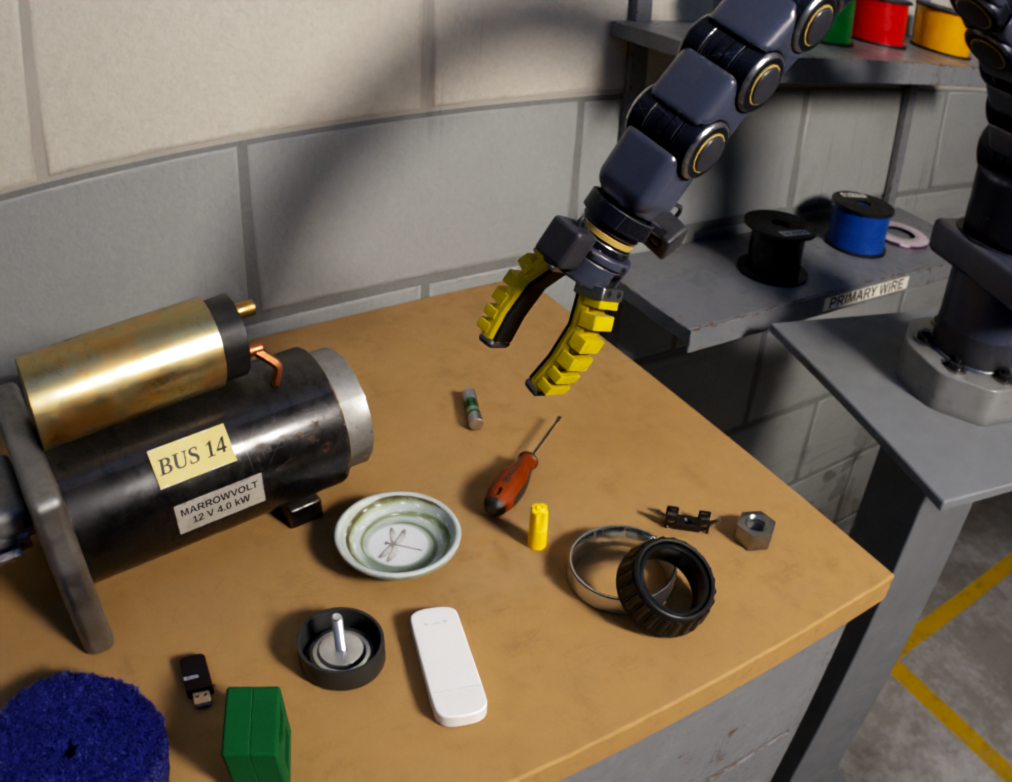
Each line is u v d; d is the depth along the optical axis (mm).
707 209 1190
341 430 651
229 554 659
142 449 572
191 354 563
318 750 517
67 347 528
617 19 954
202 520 600
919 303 1631
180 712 530
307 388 642
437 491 736
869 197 1228
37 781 442
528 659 590
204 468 588
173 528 588
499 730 539
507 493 702
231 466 603
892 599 1023
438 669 564
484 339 591
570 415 836
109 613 596
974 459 786
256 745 461
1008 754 1575
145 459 570
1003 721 1653
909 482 945
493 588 646
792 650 622
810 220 1319
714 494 745
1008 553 2123
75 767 456
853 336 982
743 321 1025
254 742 463
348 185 903
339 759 513
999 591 2002
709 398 1413
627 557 621
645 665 587
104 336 542
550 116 983
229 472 602
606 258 528
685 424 831
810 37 473
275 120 822
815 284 1113
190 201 820
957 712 1687
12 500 523
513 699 560
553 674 579
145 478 567
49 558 502
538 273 564
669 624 592
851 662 1086
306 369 652
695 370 1357
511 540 690
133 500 562
